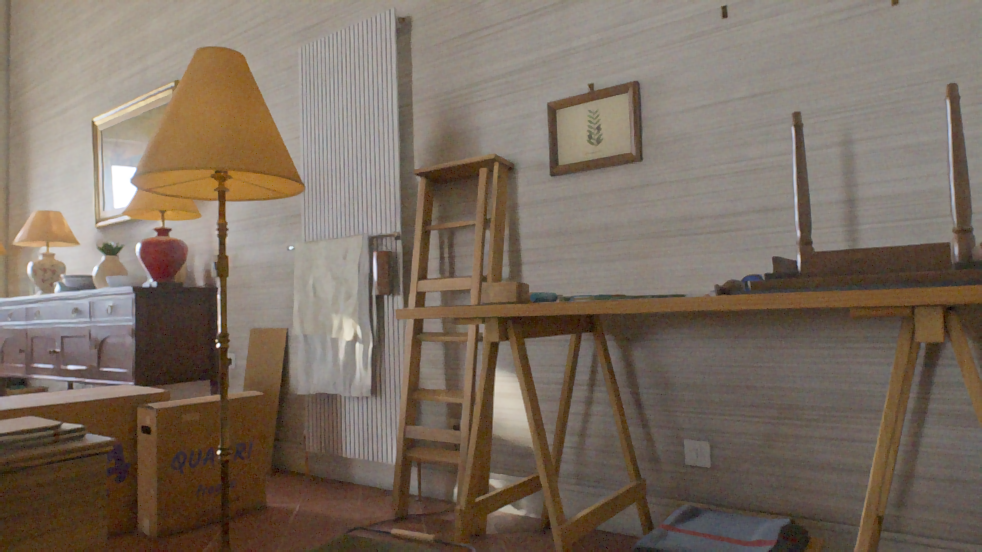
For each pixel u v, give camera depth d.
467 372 2.325
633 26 2.260
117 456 2.411
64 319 3.804
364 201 2.906
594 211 2.331
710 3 2.103
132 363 3.306
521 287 1.746
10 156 5.721
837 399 1.860
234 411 2.582
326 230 3.054
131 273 4.360
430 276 2.785
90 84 4.804
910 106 1.773
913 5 1.775
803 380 1.913
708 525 1.748
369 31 2.914
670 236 2.163
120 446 2.421
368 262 2.782
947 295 1.133
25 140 5.525
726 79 2.067
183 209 3.474
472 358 2.323
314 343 3.000
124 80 4.488
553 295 1.748
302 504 2.702
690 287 2.119
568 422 2.372
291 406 3.320
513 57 2.557
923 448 1.736
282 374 3.308
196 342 3.572
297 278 3.047
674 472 2.135
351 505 2.665
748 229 2.016
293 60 3.381
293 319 3.062
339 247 2.887
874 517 1.246
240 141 1.841
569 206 2.392
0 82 5.731
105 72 4.663
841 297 1.230
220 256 1.971
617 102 2.274
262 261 3.497
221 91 1.889
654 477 2.175
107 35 4.659
